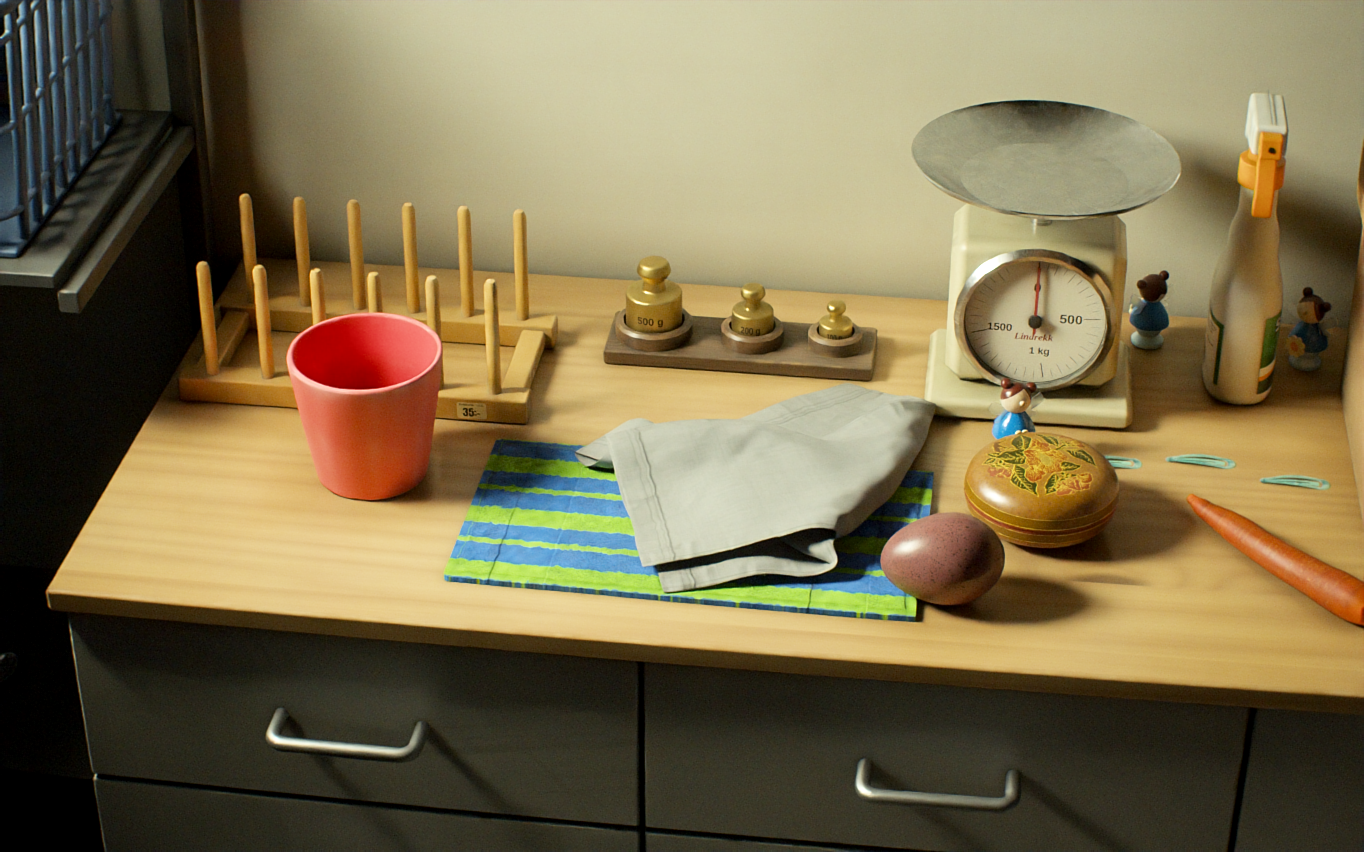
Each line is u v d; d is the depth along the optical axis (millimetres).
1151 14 1865
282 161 2024
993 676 1590
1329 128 1891
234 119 2011
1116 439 1820
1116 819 1644
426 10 1942
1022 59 1897
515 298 2000
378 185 2024
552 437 1823
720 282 2026
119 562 1686
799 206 1984
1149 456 1801
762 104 1945
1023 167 1815
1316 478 1774
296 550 1699
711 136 1964
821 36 1910
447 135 1993
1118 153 1826
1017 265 1789
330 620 1638
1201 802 1629
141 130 1938
